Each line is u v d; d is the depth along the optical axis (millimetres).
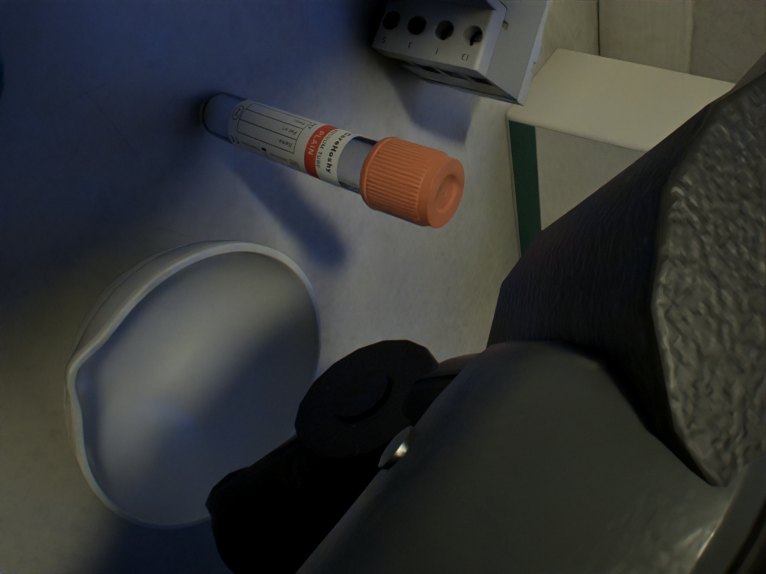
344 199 239
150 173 154
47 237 125
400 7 235
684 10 442
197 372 166
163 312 156
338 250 241
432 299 323
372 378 55
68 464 126
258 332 176
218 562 186
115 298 114
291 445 51
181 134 163
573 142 347
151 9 147
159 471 138
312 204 222
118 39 139
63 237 129
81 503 128
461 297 356
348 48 226
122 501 112
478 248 364
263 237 200
